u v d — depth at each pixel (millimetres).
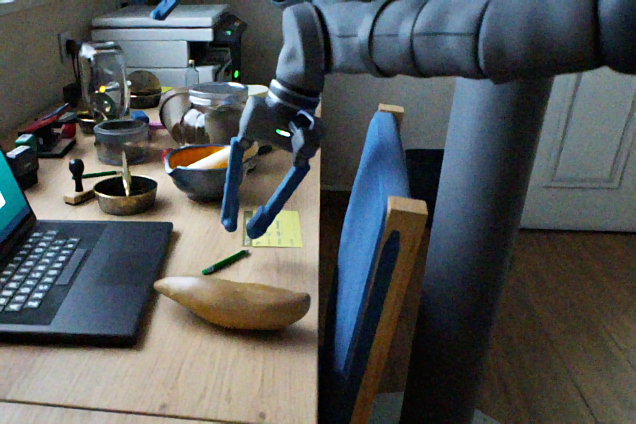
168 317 768
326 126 2883
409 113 2795
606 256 2513
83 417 610
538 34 516
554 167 2598
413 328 2088
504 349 1971
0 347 720
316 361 683
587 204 2658
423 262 2503
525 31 520
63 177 1234
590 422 1671
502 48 538
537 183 2644
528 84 999
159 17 1270
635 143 2517
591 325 2079
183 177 1052
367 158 802
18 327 726
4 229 905
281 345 710
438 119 2786
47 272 842
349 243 780
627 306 2178
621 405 1727
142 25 1918
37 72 1714
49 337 716
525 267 2447
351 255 733
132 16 1950
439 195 1171
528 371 1870
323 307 2218
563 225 2714
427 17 586
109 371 675
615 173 2579
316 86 739
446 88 2720
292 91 741
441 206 1165
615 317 2118
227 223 844
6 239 904
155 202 1106
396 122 888
